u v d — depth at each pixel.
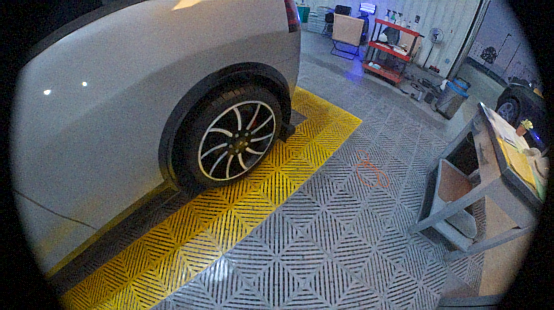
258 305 0.590
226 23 0.443
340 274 0.671
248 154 1.042
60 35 0.141
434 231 0.743
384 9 3.278
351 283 0.634
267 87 1.016
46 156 0.187
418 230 0.719
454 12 1.979
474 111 2.048
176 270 0.640
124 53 0.280
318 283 0.647
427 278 0.578
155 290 0.543
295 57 0.789
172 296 0.544
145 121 0.415
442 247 0.678
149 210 0.640
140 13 0.266
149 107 0.403
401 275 0.642
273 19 0.556
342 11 3.760
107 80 0.273
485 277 0.437
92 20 0.188
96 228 0.406
